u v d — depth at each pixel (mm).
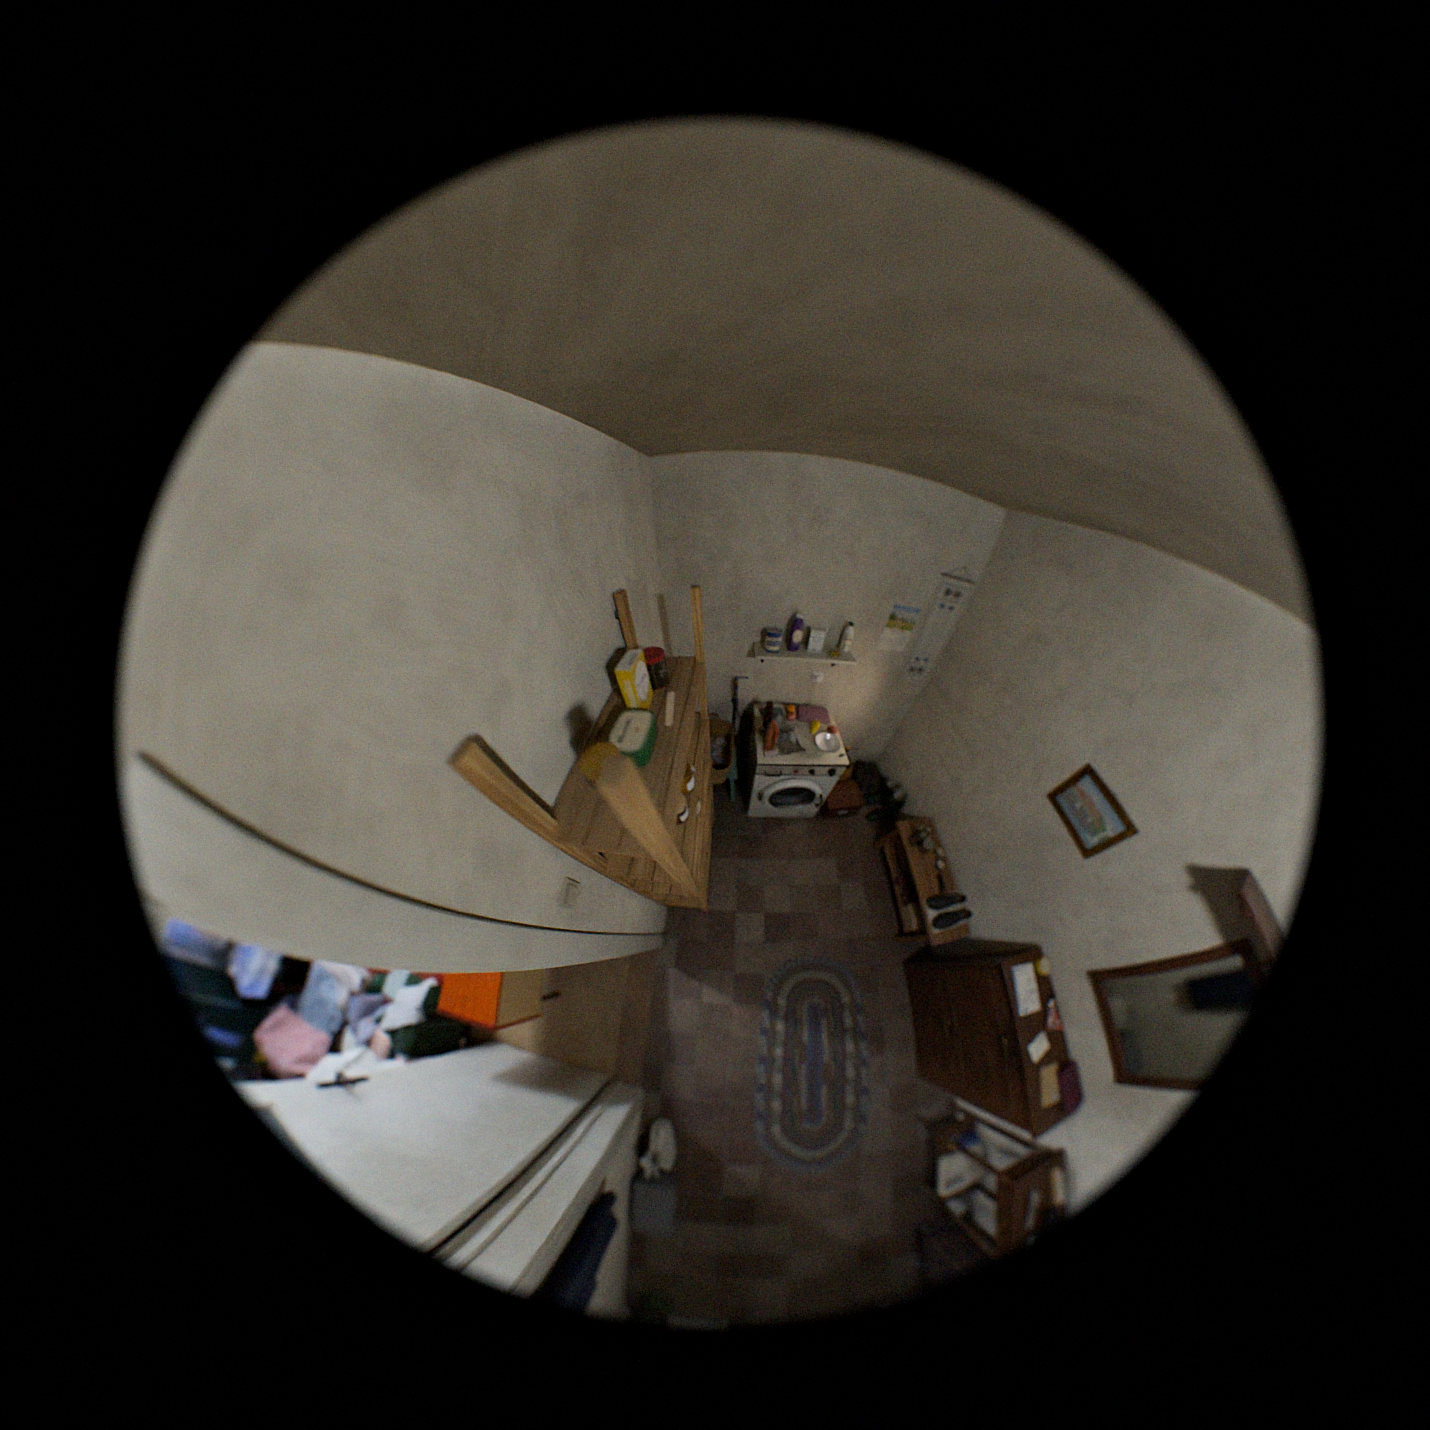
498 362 135
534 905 426
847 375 242
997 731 1049
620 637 887
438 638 250
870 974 1171
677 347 200
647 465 891
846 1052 846
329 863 102
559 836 464
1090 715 537
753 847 1905
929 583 1179
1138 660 330
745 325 155
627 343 176
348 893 110
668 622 1539
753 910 1563
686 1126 587
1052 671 711
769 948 1372
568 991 1113
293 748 84
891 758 2160
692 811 835
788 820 2060
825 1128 530
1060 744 675
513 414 242
